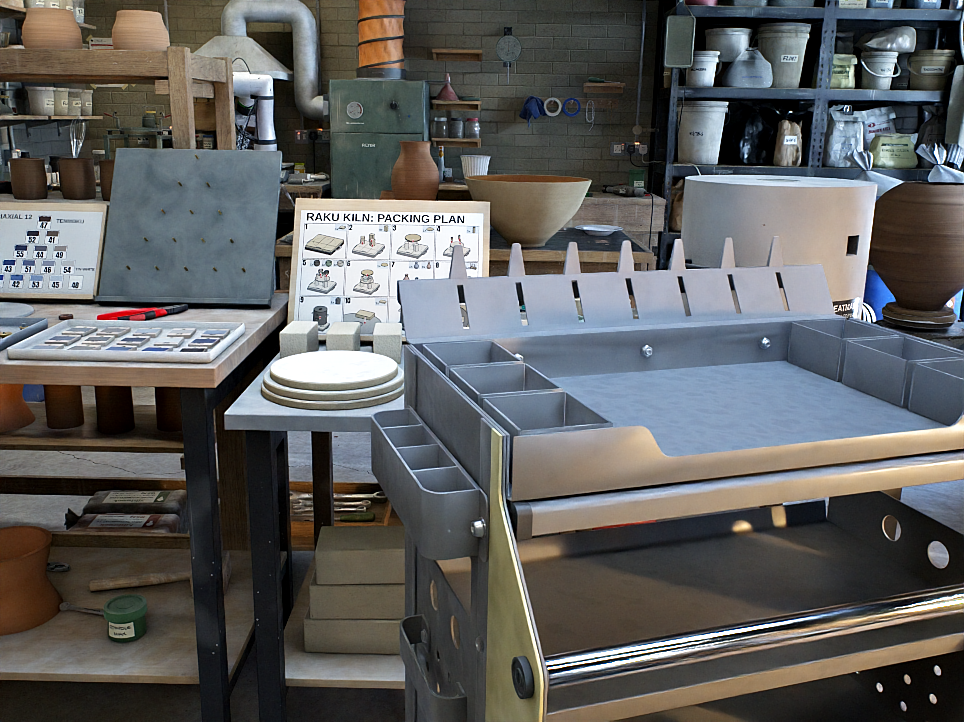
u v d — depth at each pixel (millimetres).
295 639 1927
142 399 4327
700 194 1690
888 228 4263
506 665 822
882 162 5527
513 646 801
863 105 5897
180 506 2838
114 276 2055
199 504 1653
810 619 847
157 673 1802
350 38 5836
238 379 1846
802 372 1241
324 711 2082
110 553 2289
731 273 1310
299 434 3888
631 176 5811
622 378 1197
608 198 5482
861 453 924
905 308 4443
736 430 1002
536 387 1007
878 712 1280
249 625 1977
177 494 2890
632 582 1192
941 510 3228
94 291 2066
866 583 1200
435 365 1063
